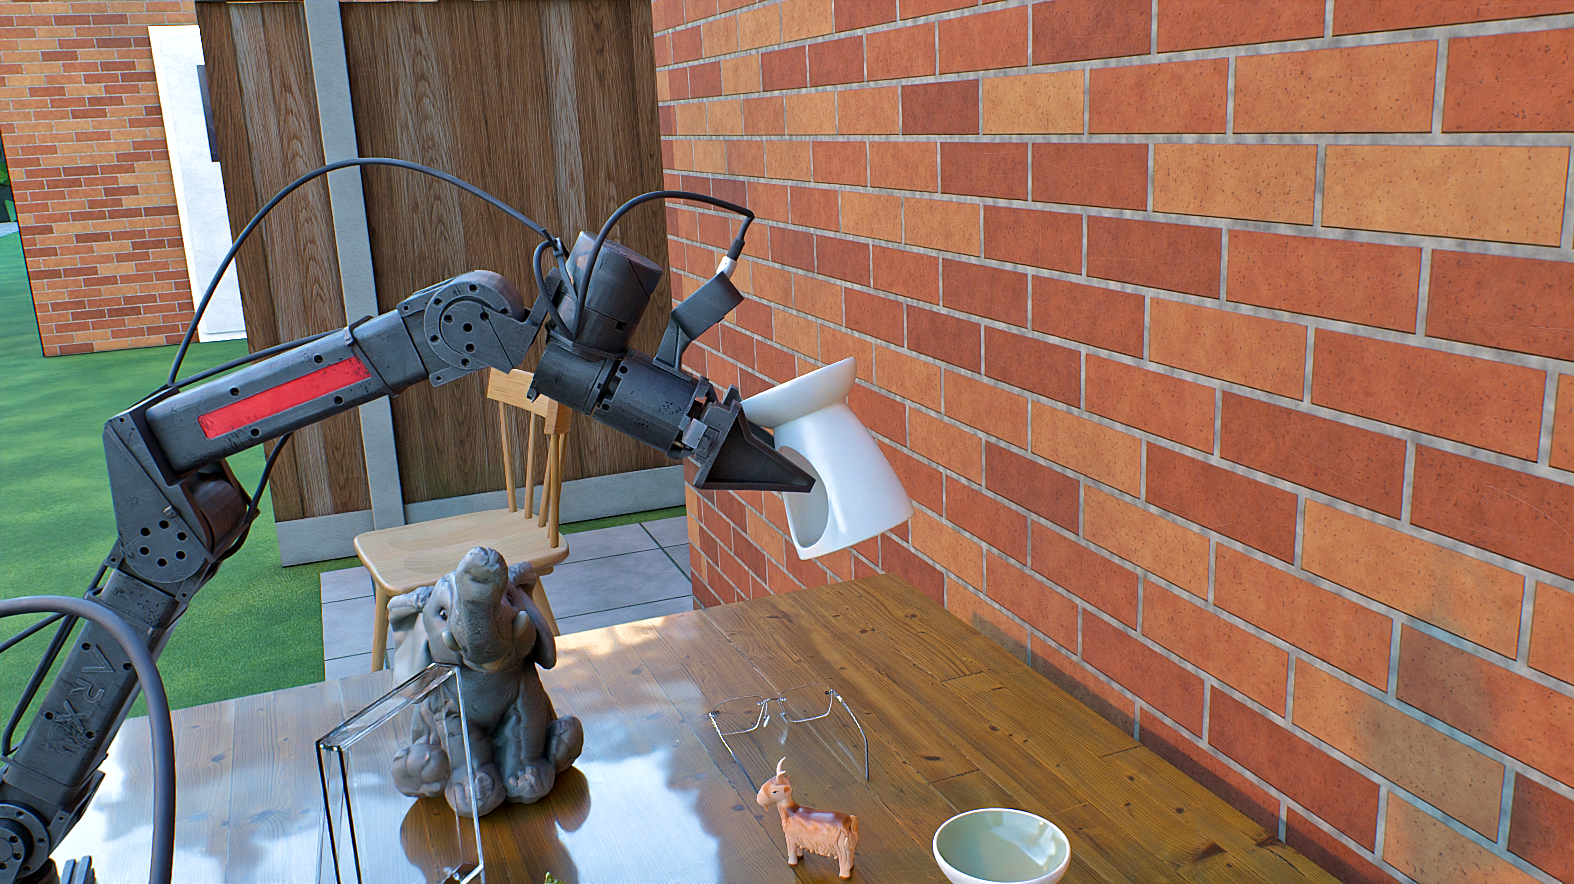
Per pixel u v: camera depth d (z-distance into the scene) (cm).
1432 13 91.2
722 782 118.5
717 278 85.4
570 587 390.4
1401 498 99.8
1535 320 86.7
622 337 85.8
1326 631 109.5
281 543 420.5
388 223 412.2
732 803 114.8
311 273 407.0
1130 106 125.6
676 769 121.3
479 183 419.2
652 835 110.3
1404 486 99.3
